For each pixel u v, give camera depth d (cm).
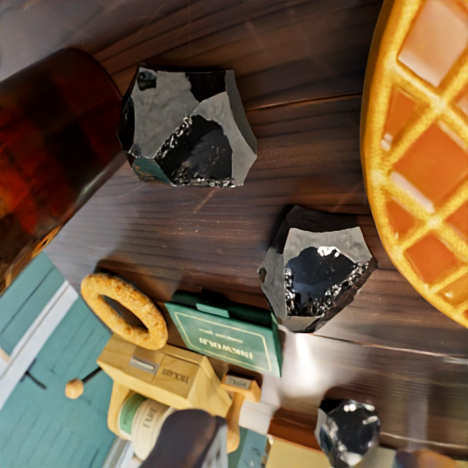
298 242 14.1
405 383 22.5
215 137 12.2
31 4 14.3
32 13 14.7
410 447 30.1
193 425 5.2
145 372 35.4
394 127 8.2
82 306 156.3
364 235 15.5
